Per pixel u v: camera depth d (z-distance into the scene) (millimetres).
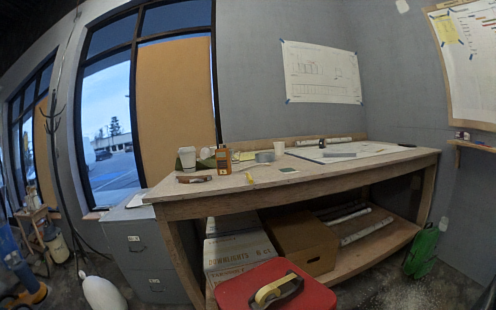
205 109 1486
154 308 793
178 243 611
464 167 710
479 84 410
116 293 675
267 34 1319
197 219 1469
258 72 1373
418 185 1173
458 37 409
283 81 1442
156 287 820
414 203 1219
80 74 979
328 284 850
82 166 1196
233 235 1011
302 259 812
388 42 1150
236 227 1104
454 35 438
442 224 902
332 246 844
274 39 1344
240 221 1181
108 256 1218
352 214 1441
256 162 917
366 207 1617
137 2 932
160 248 791
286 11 1306
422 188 1131
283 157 1030
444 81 748
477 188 580
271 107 1460
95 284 561
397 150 969
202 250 1498
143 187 1412
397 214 1420
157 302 838
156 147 1425
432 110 940
